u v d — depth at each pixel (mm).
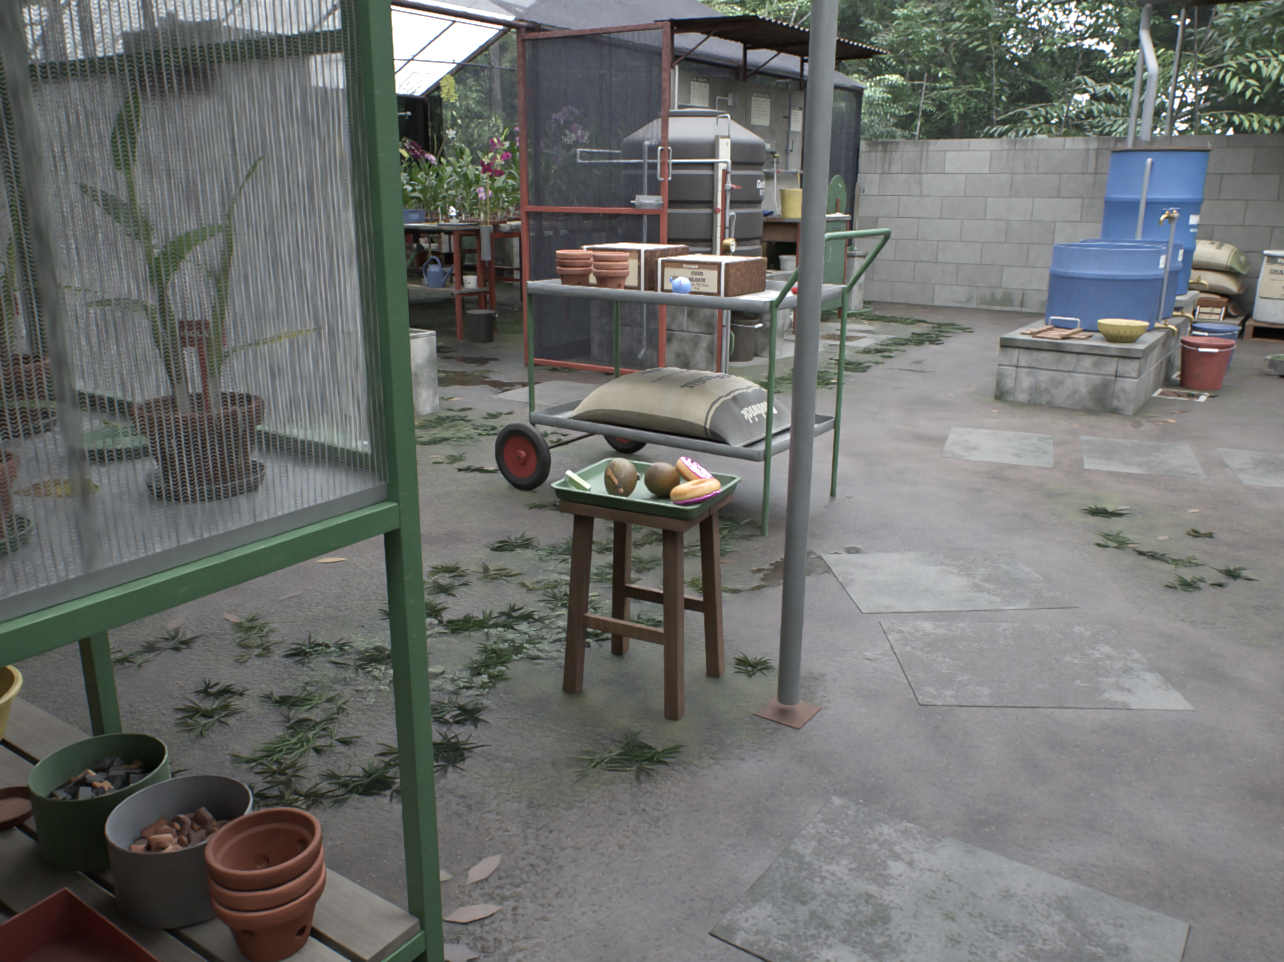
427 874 1265
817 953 1515
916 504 3661
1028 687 2323
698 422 3430
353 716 2185
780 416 3640
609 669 2404
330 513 1069
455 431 4676
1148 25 6933
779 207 8487
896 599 2812
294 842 1246
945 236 9537
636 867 1708
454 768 1993
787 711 2210
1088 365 5167
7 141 757
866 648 2521
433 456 4254
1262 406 5332
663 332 5717
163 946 1224
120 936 1201
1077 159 8763
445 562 3047
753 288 3644
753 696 2280
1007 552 3178
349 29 988
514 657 2451
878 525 3434
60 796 1385
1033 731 2141
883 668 2417
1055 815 1856
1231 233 8251
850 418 5003
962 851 1749
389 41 1011
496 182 7737
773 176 8302
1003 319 8744
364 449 1166
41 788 1408
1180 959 1508
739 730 2138
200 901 1254
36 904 1203
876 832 1799
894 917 1591
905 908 1611
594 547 3208
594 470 2329
